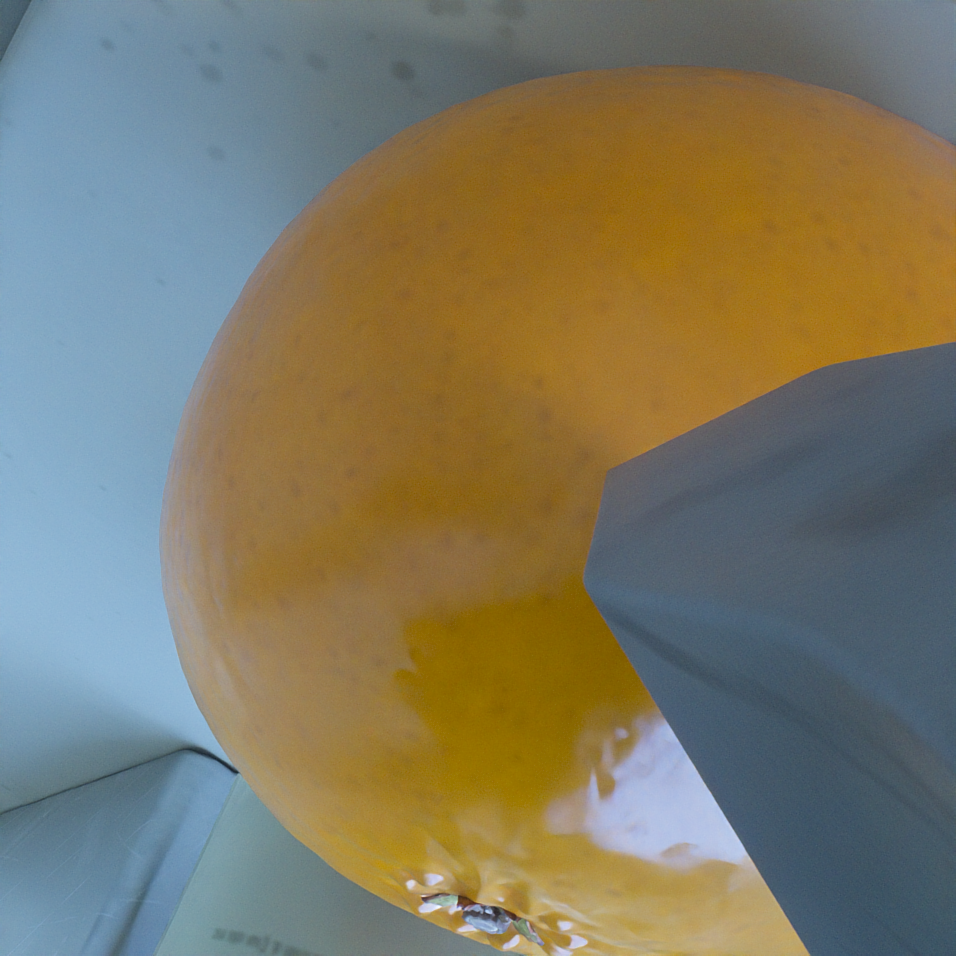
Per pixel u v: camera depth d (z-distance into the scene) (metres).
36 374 0.230
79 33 0.169
